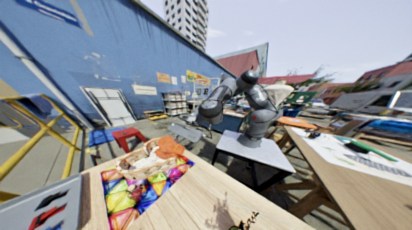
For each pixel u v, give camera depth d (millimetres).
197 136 355
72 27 1239
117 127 1963
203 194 269
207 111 281
